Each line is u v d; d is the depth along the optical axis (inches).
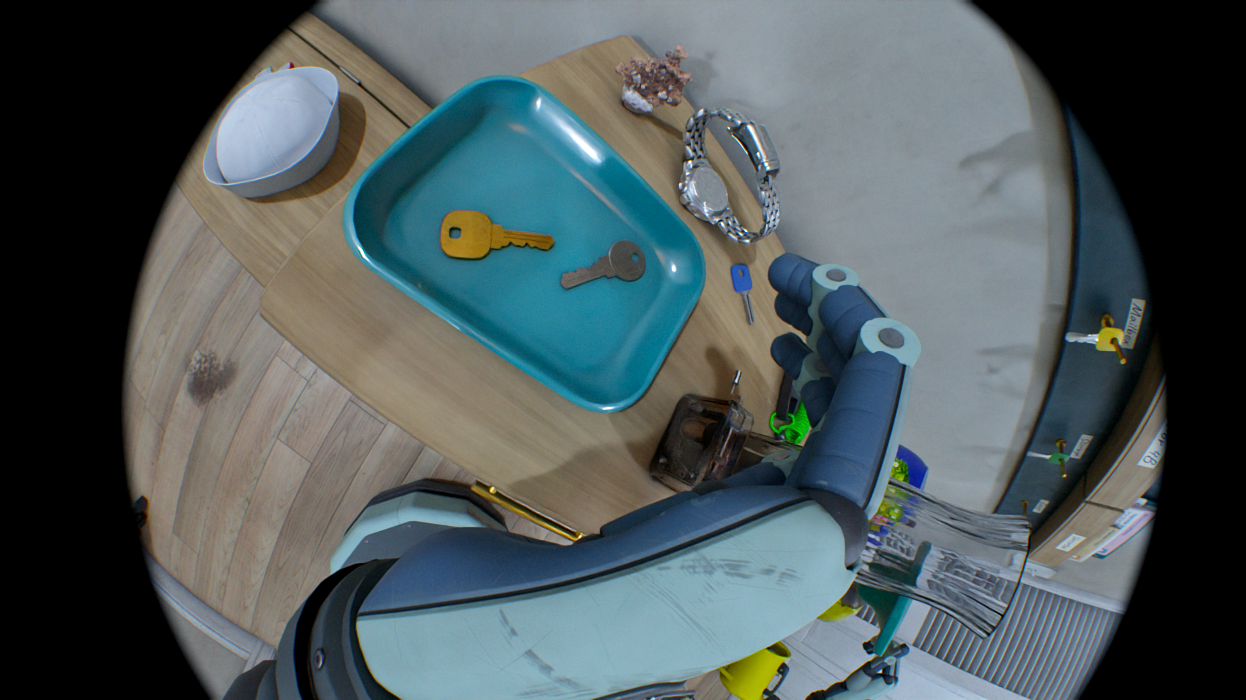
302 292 3.43
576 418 6.72
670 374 7.94
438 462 30.99
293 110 5.48
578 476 6.94
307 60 5.60
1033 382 6.73
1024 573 14.53
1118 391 3.36
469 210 4.63
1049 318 4.96
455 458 5.53
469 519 25.29
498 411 5.78
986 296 6.43
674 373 8.01
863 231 8.06
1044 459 7.68
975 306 6.98
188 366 12.63
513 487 6.14
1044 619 11.85
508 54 7.80
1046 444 7.23
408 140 3.24
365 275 4.03
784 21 3.95
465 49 7.85
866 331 1.99
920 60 2.97
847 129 5.70
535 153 5.01
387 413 4.72
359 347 4.19
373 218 3.55
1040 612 12.72
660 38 5.76
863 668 9.53
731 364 9.14
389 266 3.65
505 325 5.35
